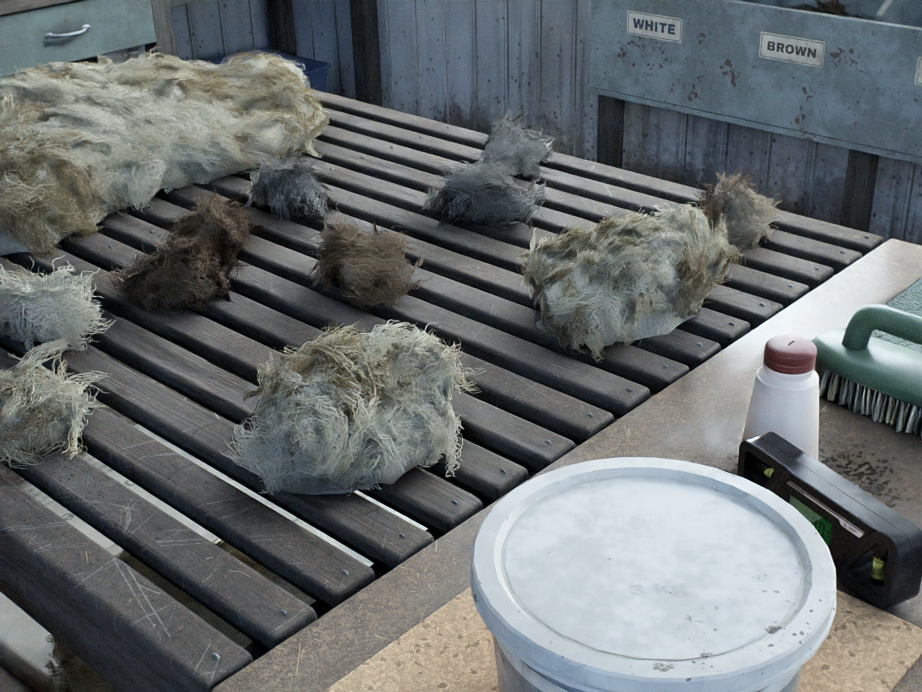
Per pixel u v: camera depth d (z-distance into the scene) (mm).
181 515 1987
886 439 1006
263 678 775
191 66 1798
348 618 825
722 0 2626
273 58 1860
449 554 884
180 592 1429
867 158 2537
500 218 1421
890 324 1010
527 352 1157
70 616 927
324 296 1278
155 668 849
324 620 823
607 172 1593
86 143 1483
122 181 1506
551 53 3338
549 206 1511
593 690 601
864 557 823
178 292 1241
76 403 1016
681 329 1216
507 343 1174
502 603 642
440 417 994
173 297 1250
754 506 721
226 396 1096
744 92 2668
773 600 645
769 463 883
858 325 1033
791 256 1340
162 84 1648
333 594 851
